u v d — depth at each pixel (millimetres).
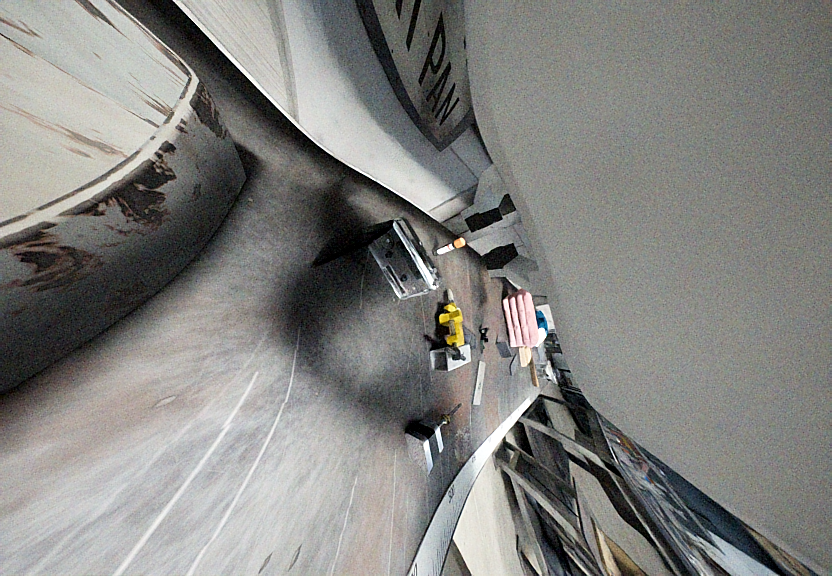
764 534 63
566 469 2952
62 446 123
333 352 215
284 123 236
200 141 130
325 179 260
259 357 156
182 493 135
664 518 1947
